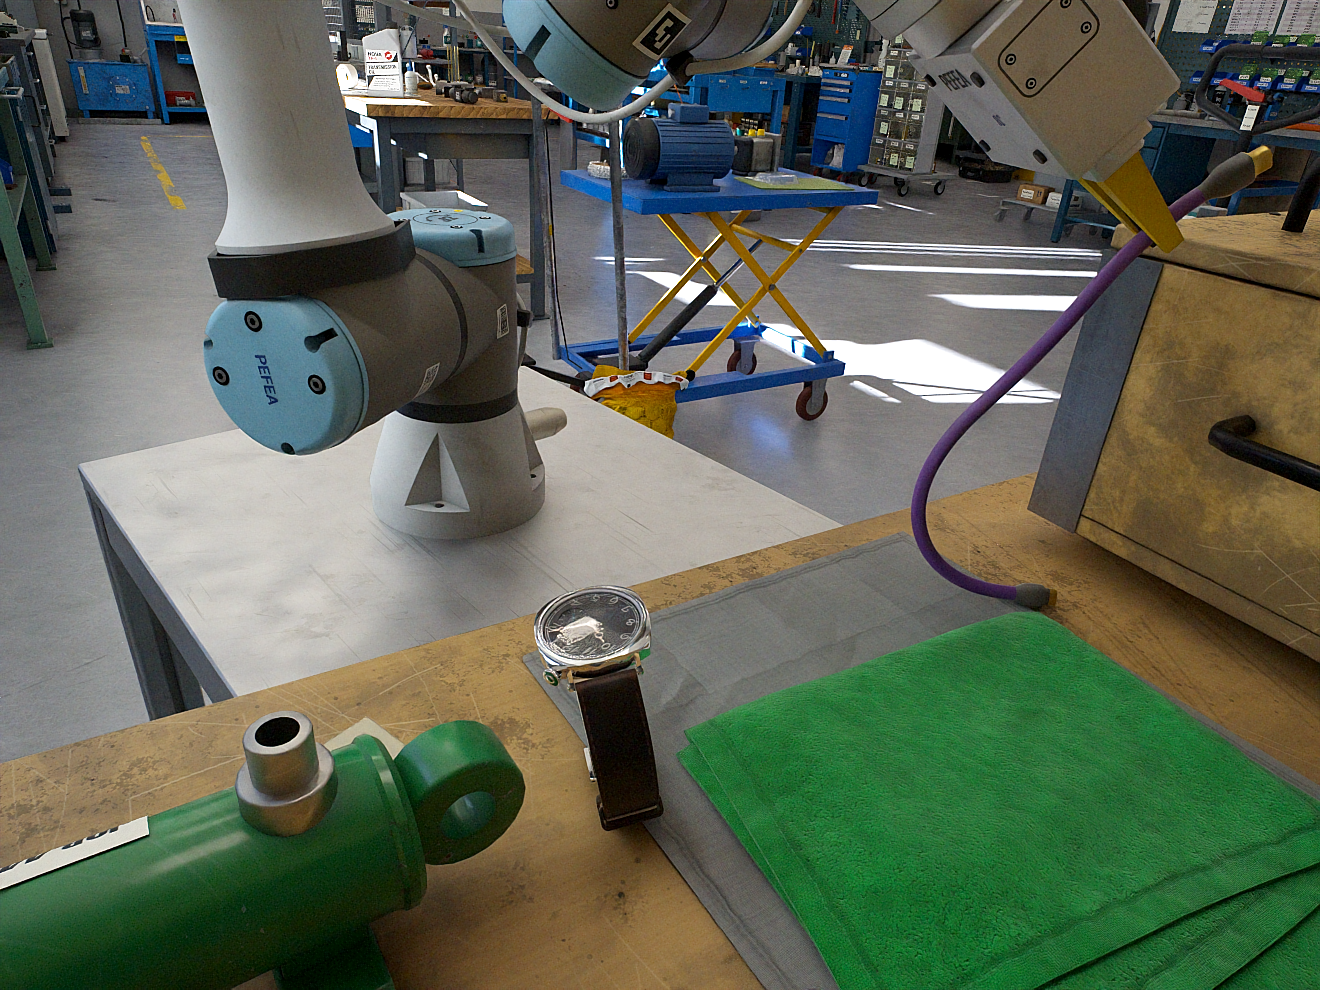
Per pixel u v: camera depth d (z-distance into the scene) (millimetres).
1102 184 344
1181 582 433
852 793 305
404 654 383
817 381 2873
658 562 591
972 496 557
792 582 452
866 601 441
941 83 359
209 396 2823
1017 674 368
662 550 605
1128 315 428
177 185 6087
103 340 3225
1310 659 422
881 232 6164
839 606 436
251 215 421
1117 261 365
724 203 2361
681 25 340
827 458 2693
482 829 268
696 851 298
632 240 5395
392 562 571
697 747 333
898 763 319
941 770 317
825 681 357
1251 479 395
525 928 270
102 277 3956
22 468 2317
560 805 314
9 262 2969
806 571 463
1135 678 364
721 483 703
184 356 3131
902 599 445
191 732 334
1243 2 5498
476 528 601
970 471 2674
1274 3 5357
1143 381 429
